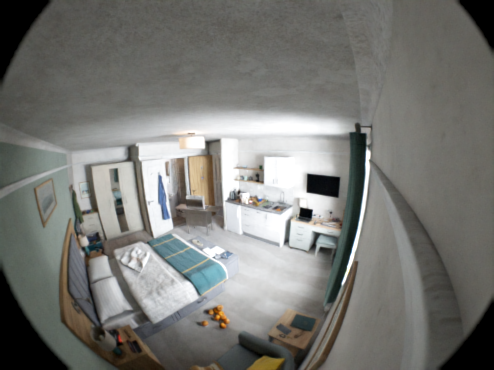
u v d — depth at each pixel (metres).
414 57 0.083
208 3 0.163
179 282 1.605
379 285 0.172
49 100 0.231
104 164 3.209
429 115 0.086
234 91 0.669
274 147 3.983
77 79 0.238
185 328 1.441
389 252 0.184
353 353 0.105
